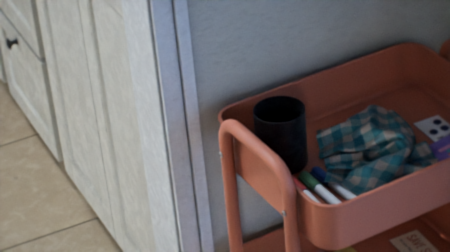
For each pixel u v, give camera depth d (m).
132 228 2.689
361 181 1.956
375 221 1.852
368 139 2.020
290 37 2.100
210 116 2.101
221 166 2.160
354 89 2.168
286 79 2.136
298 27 2.097
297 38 2.107
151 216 2.293
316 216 1.821
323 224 1.821
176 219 2.169
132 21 2.039
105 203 2.837
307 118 2.143
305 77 2.107
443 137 2.066
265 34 2.074
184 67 2.013
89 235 3.073
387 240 2.312
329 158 2.032
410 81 2.217
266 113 2.037
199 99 2.075
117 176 2.690
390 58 2.178
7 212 3.182
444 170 1.879
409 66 2.201
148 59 2.022
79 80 2.729
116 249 3.018
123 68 2.382
